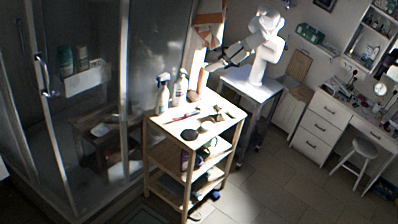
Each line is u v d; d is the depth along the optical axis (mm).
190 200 2062
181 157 1704
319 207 2893
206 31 1566
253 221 2435
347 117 2735
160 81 1406
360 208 3170
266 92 2227
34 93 1559
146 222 1953
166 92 1497
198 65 1770
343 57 2809
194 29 1534
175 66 1747
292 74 3041
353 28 2605
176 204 1986
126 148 1673
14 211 1470
